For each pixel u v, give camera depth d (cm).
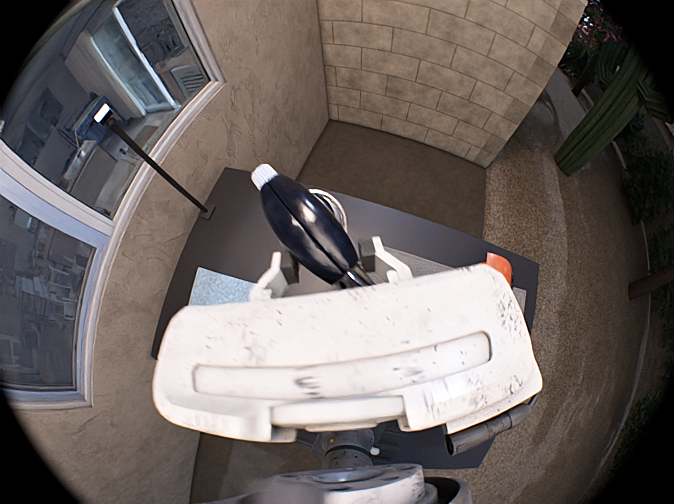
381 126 179.6
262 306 11.3
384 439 52.8
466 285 10.3
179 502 67.3
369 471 6.8
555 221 154.5
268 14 61.0
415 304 10.1
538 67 63.9
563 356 116.2
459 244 70.2
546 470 70.0
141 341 63.0
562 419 92.7
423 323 9.3
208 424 6.0
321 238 13.6
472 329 8.6
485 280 10.2
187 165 68.5
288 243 13.9
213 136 75.3
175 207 70.0
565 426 87.8
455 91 117.1
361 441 44.1
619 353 93.5
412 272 68.2
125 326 54.4
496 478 86.3
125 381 52.2
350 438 44.7
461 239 70.6
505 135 127.5
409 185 167.0
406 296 10.5
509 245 151.1
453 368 7.8
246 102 84.0
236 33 54.8
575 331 120.8
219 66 59.4
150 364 68.2
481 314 9.0
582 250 143.0
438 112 141.3
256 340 9.8
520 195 164.0
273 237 74.1
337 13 88.9
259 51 72.5
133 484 32.2
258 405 7.4
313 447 50.9
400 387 7.7
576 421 84.7
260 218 76.5
